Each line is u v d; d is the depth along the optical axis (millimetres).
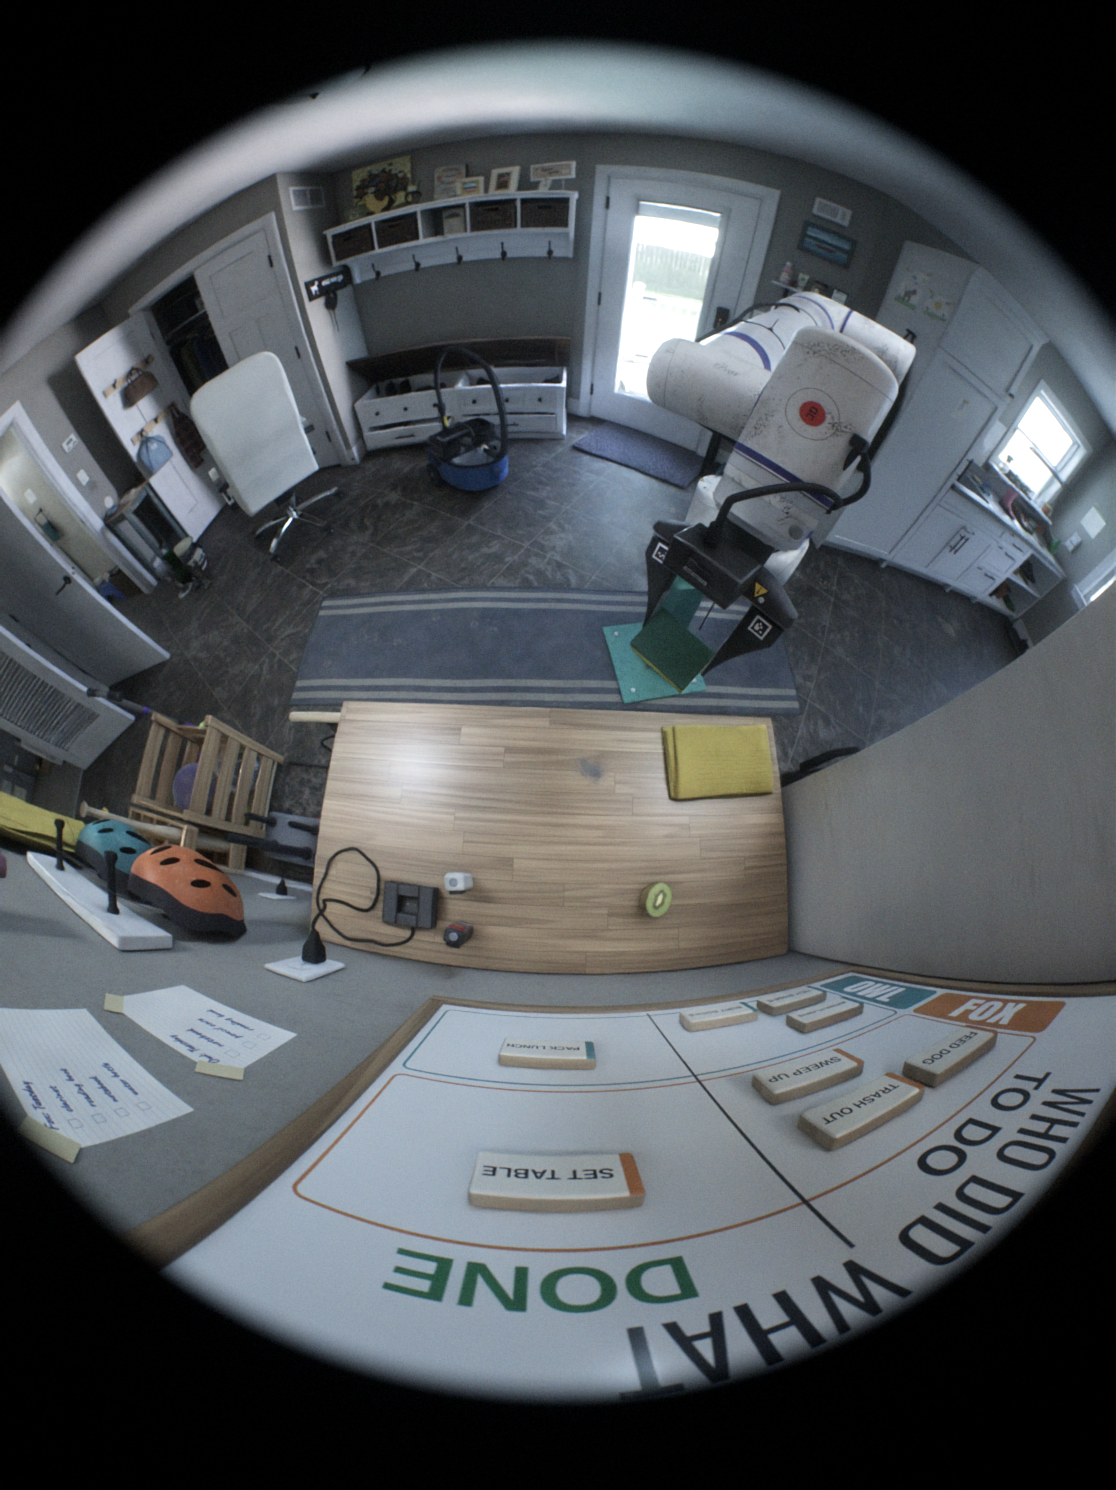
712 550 276
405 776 690
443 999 358
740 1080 183
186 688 1608
